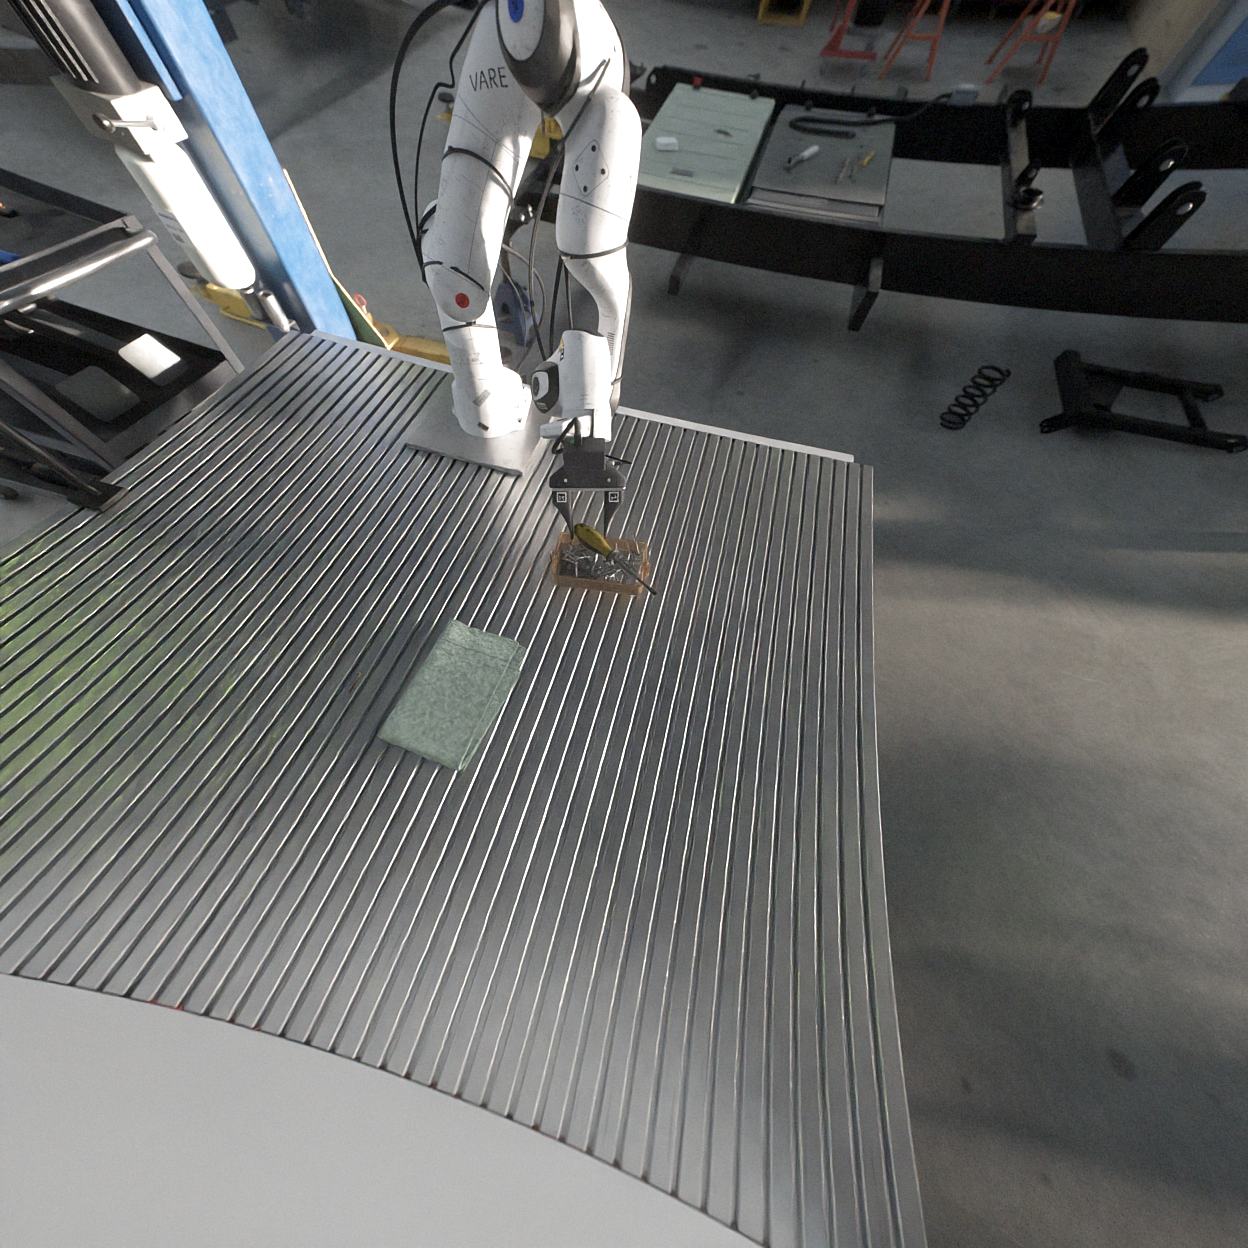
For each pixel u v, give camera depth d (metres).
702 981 0.655
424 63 4.600
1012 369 2.736
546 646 0.895
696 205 2.302
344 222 3.198
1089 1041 1.279
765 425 2.437
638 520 1.071
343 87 4.190
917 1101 1.195
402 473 1.120
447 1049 0.621
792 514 1.104
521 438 1.169
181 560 0.962
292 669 0.855
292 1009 0.629
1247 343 2.844
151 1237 0.353
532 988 0.641
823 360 2.744
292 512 1.028
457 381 1.075
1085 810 1.545
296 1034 0.617
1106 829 1.523
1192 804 1.580
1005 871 1.442
